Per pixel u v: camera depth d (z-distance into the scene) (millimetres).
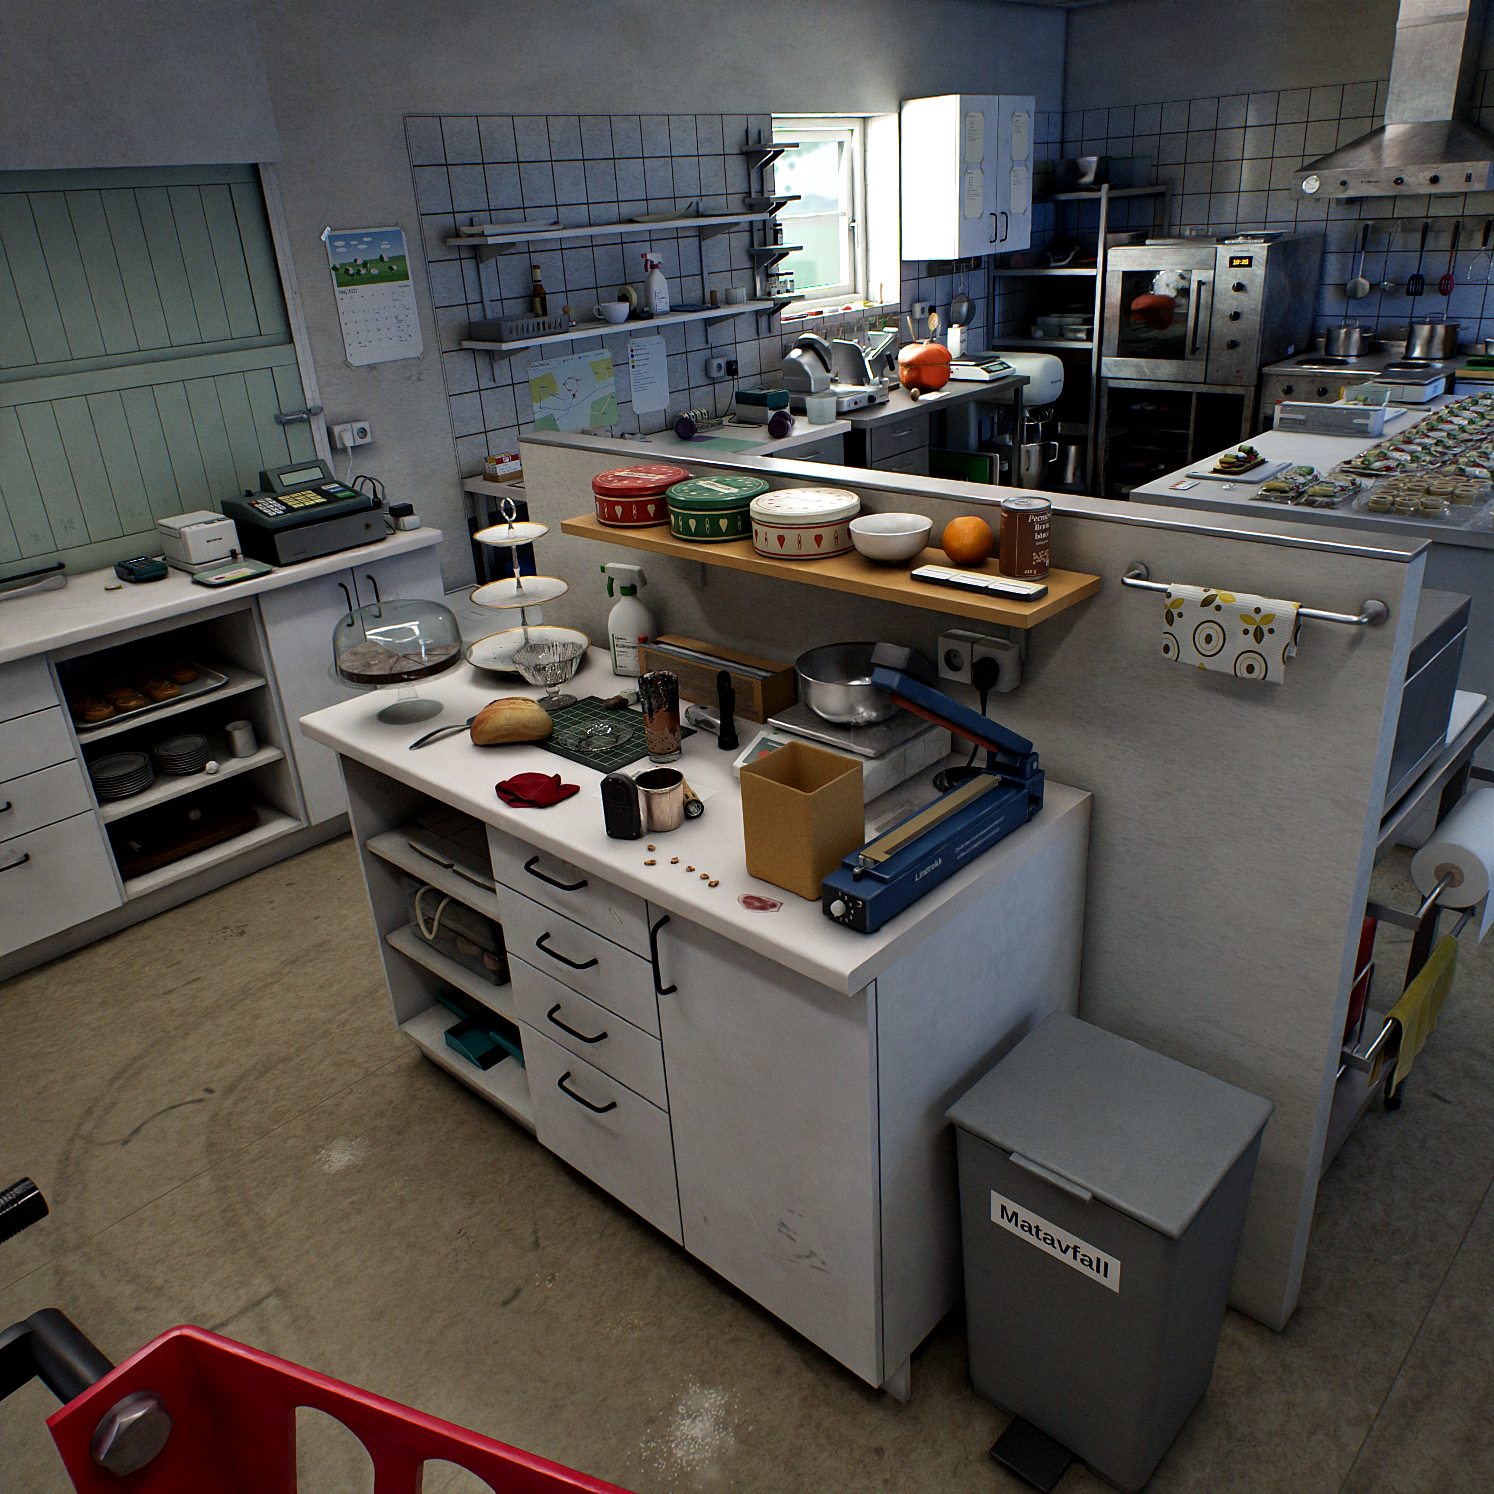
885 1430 1927
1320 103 5891
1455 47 5246
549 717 2238
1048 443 6342
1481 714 2109
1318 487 3344
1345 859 1683
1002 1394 1910
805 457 4984
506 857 2118
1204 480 3694
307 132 3785
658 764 2127
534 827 1943
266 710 3636
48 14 3126
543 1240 2324
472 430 4472
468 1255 2301
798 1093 1758
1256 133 6127
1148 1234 1559
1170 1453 1865
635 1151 2157
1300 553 1584
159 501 3680
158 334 3586
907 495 1985
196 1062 2884
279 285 3803
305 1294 2241
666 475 2235
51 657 3103
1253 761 1727
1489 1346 1998
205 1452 748
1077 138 6749
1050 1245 1698
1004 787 1804
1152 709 1810
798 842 1663
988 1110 1735
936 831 1695
